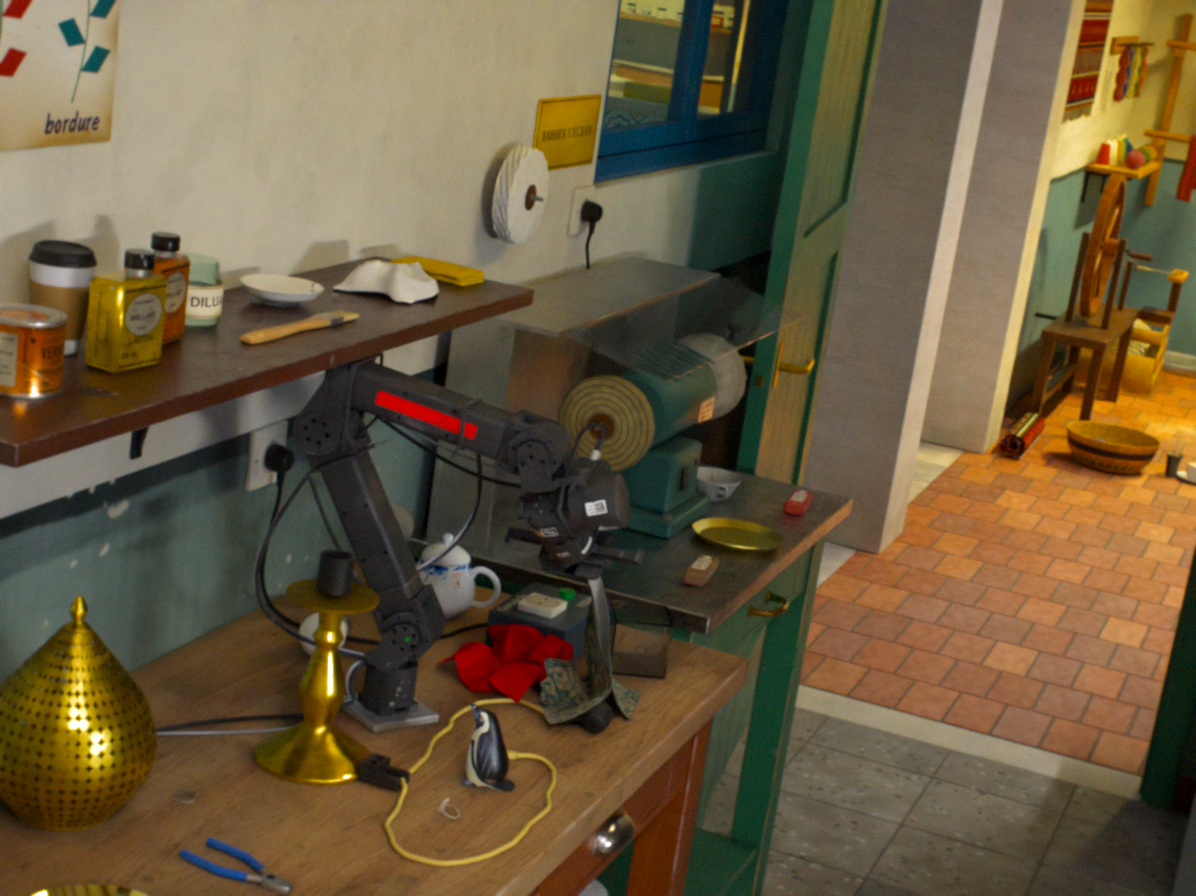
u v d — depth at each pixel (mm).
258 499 2660
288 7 2452
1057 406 8782
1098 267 8314
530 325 2986
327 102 2593
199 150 2342
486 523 3075
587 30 3339
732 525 3378
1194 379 9815
